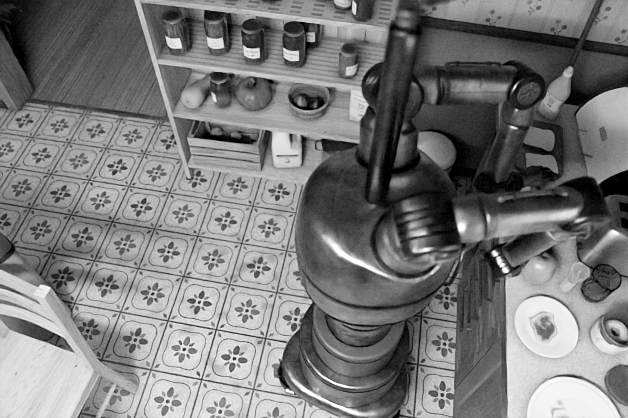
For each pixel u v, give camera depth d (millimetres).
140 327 2363
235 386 2229
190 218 2704
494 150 1334
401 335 1696
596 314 1491
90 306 2411
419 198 915
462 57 2289
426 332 2395
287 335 2367
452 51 2272
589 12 2009
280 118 2443
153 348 2310
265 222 2705
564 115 1945
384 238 1018
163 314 2403
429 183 1188
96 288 2464
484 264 1972
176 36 2121
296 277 2534
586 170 1796
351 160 1229
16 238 2602
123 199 2758
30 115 3080
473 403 1809
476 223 915
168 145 2978
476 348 1892
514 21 2100
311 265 1191
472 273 2147
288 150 2639
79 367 1803
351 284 1142
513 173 1438
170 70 2337
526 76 1173
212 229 2671
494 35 2157
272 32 2302
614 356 1421
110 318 2382
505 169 1349
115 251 2580
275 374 2127
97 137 2997
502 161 1329
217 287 2490
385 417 1944
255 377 2254
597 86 2286
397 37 790
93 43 3467
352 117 2431
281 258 2590
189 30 2294
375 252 1100
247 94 2382
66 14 3640
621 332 1406
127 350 2300
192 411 2164
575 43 2118
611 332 1444
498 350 1619
